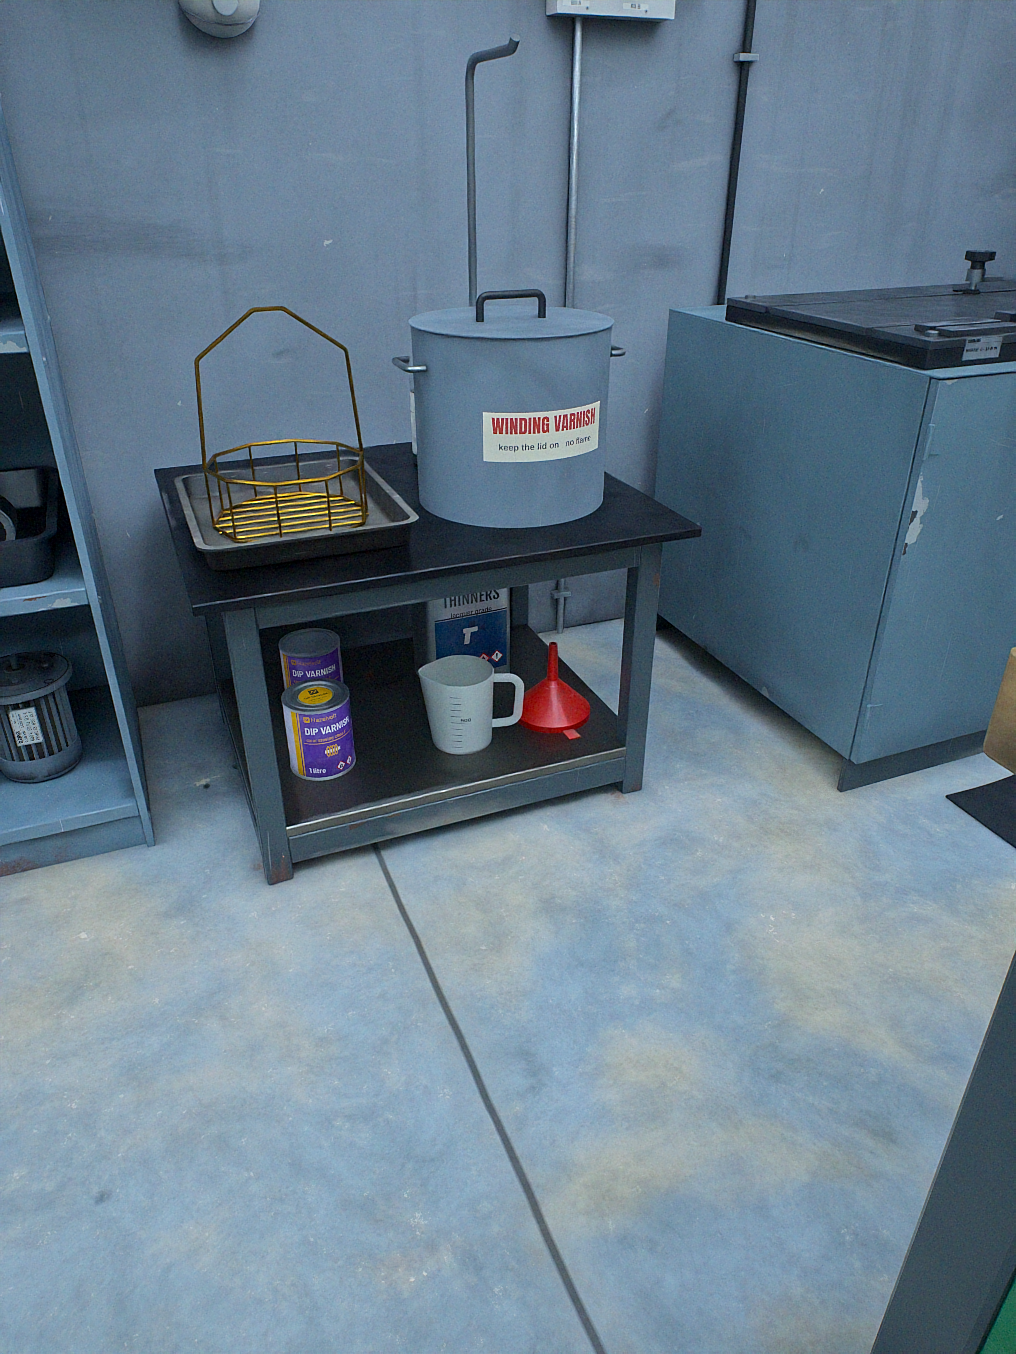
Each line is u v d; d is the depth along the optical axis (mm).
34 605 1289
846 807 1620
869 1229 982
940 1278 389
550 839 1544
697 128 1813
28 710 1462
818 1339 891
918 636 1520
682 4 1701
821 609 1613
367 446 1794
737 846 1528
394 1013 1231
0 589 1301
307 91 1541
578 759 1575
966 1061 1165
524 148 1709
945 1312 390
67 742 1545
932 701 1610
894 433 1387
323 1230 982
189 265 1589
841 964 1305
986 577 1520
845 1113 1102
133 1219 992
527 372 1292
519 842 1538
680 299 1961
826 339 1496
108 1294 927
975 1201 361
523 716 1661
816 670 1656
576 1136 1076
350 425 1817
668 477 1993
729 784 1679
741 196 1910
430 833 1558
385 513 1430
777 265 2012
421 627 1731
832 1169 1041
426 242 1718
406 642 1951
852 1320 906
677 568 2027
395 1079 1143
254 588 1204
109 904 1411
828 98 1887
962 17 1918
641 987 1269
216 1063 1163
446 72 1606
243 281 1632
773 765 1731
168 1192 1018
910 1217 994
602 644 2162
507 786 1539
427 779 1522
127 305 1581
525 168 1726
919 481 1366
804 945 1336
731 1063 1163
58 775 1539
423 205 1687
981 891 1434
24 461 1588
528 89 1667
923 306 1608
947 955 1319
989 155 2089
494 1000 1250
